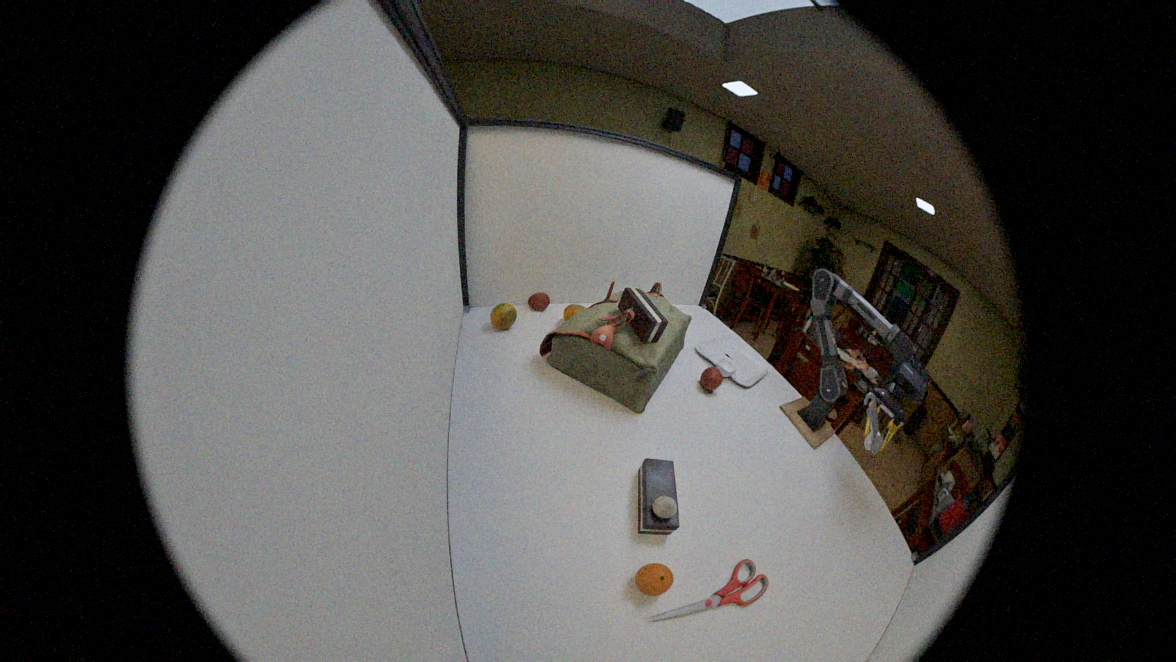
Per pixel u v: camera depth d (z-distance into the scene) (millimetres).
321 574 61
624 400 554
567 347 573
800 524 339
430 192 330
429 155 284
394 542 152
